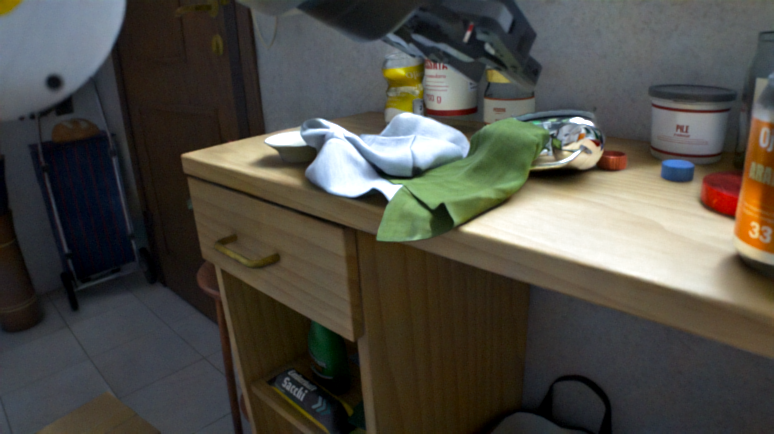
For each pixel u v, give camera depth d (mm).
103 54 181
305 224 530
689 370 656
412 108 744
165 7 1423
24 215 2010
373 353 555
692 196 416
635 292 296
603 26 616
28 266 2057
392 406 601
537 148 450
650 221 371
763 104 260
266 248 605
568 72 669
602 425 727
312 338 805
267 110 1204
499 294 730
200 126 1454
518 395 859
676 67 568
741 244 285
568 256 327
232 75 1248
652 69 589
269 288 630
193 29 1333
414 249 569
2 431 1299
